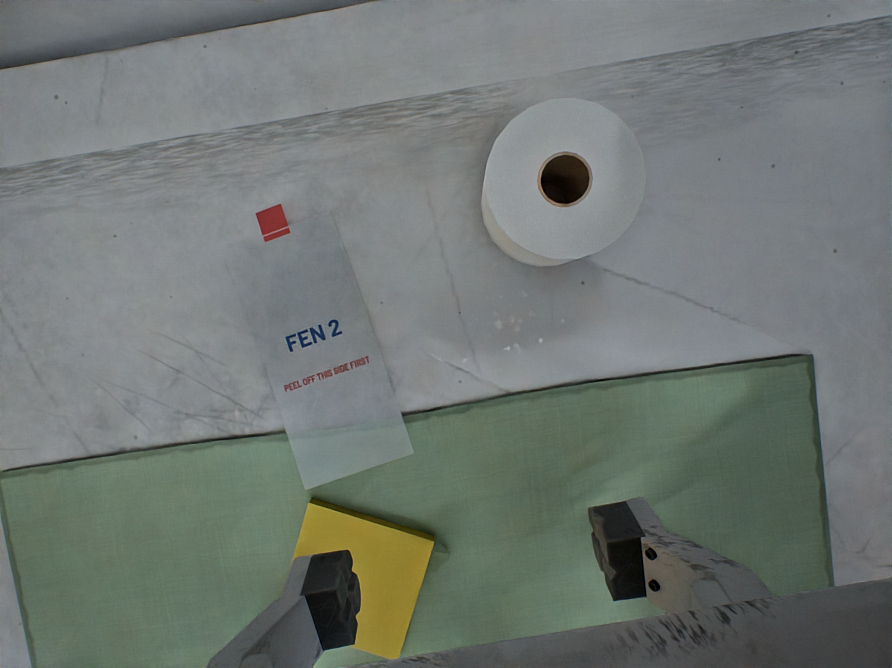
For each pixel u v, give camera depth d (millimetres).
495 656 99
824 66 306
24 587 346
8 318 338
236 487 335
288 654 131
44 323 337
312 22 317
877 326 314
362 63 317
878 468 319
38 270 335
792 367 314
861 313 314
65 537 343
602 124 251
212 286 330
